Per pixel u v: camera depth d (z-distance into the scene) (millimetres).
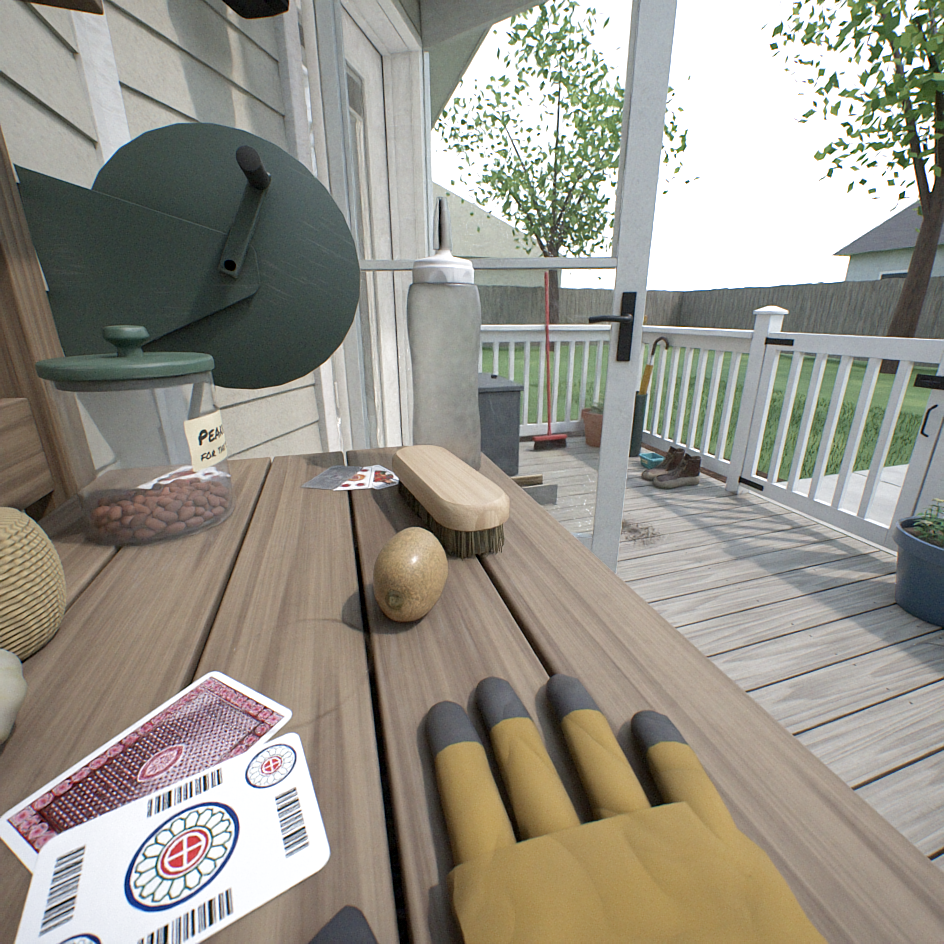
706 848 132
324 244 639
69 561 312
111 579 292
